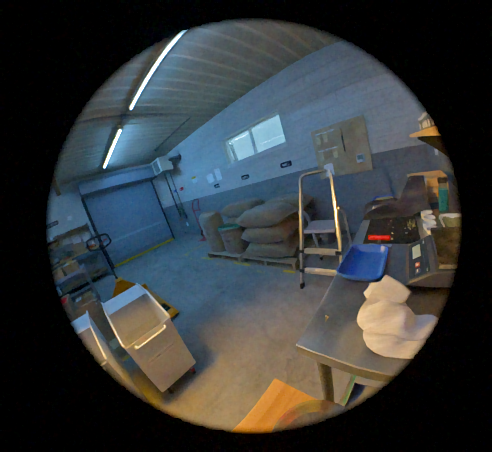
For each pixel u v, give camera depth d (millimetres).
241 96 3279
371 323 418
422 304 427
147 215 6040
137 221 5793
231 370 1310
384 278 520
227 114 3658
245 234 2833
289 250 2493
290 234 2493
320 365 465
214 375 1297
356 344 403
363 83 2083
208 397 1125
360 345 396
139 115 2681
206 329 1830
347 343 414
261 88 2990
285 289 2117
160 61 1671
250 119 3376
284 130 3055
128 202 5597
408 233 791
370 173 2491
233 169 4148
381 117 2130
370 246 756
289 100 2792
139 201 5856
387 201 1219
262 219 2479
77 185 4359
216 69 2200
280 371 1205
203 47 1675
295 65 2500
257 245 2776
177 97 2607
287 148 3151
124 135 3204
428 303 420
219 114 3786
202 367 1392
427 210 874
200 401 1101
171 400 1126
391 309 402
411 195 1024
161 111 2865
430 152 1722
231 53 1939
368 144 2348
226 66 2187
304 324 1558
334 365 392
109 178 4894
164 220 6479
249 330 1672
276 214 2390
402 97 1861
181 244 5652
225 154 4143
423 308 414
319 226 1972
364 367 342
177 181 5924
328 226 1896
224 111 3674
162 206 6486
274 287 2215
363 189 2635
